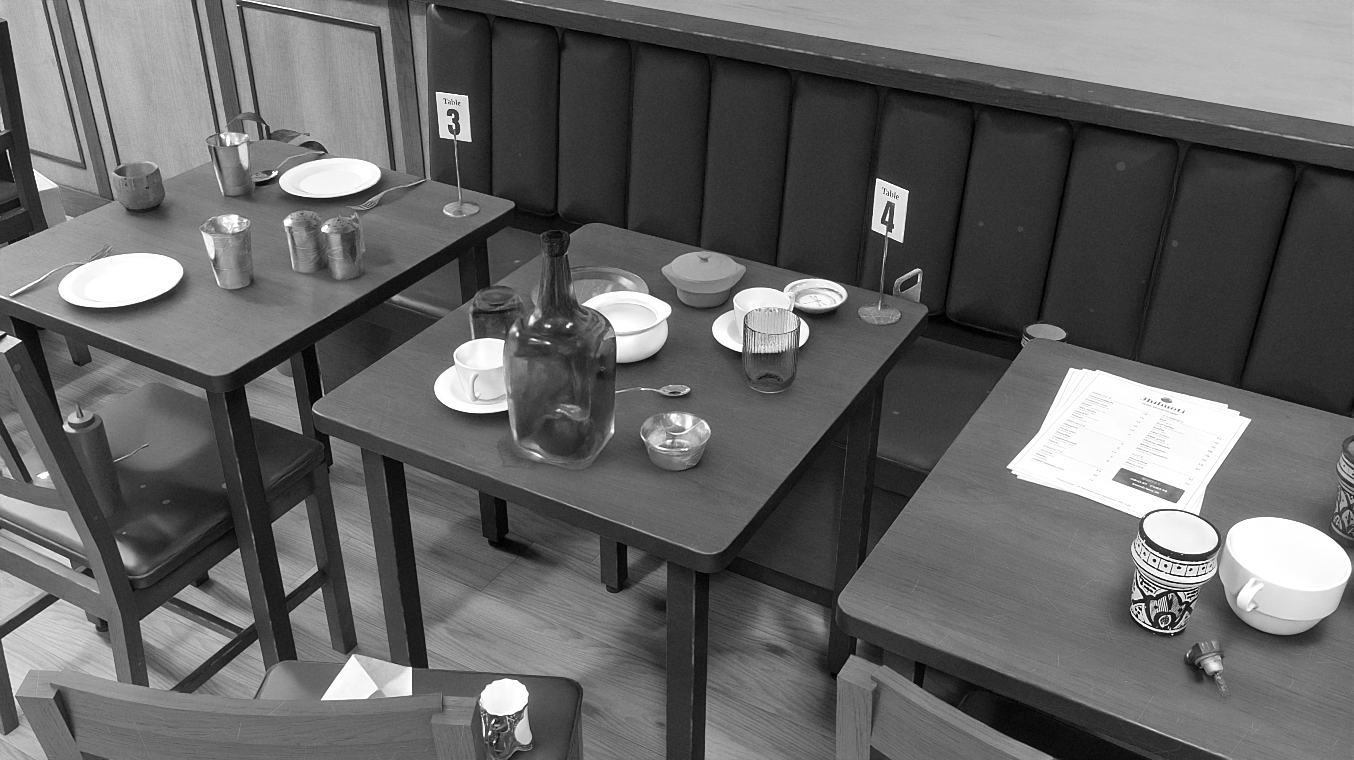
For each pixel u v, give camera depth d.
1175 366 2.306
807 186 2.540
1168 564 1.294
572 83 2.732
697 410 1.716
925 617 1.372
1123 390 1.763
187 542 1.949
